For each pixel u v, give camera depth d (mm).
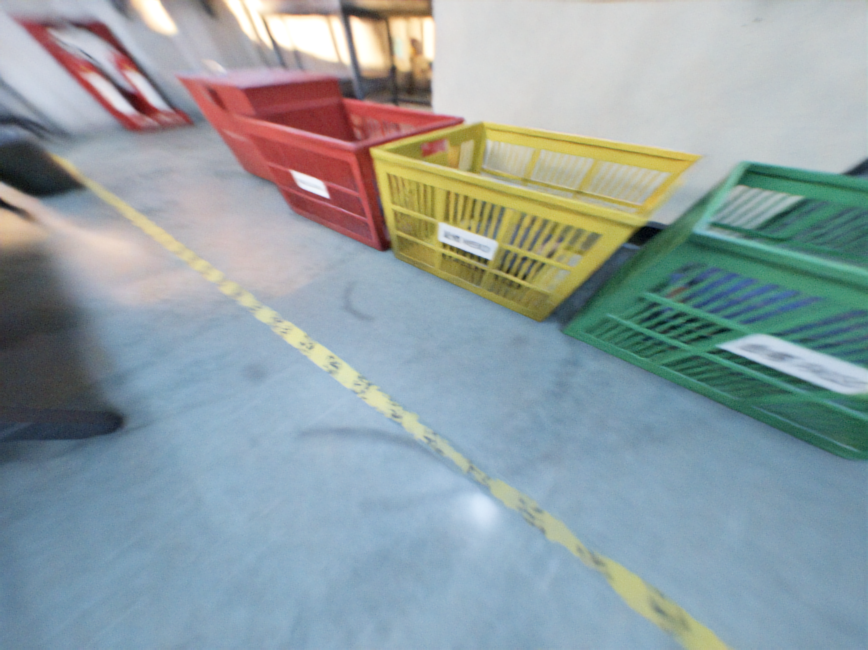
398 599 328
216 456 438
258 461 432
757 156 528
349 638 307
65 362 561
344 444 450
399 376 537
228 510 389
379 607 323
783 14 403
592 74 572
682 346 441
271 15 952
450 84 754
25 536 369
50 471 423
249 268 780
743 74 464
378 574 343
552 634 309
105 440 455
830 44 400
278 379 533
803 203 893
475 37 638
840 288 269
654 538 366
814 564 348
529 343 593
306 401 502
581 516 383
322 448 446
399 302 682
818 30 397
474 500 396
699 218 327
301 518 382
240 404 498
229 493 403
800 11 394
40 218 987
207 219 980
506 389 518
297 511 388
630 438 455
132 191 1149
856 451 407
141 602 327
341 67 2520
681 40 473
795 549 358
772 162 523
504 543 363
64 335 611
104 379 534
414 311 660
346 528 374
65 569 347
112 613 320
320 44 2296
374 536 368
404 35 2323
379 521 380
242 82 791
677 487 407
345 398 506
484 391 515
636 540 365
